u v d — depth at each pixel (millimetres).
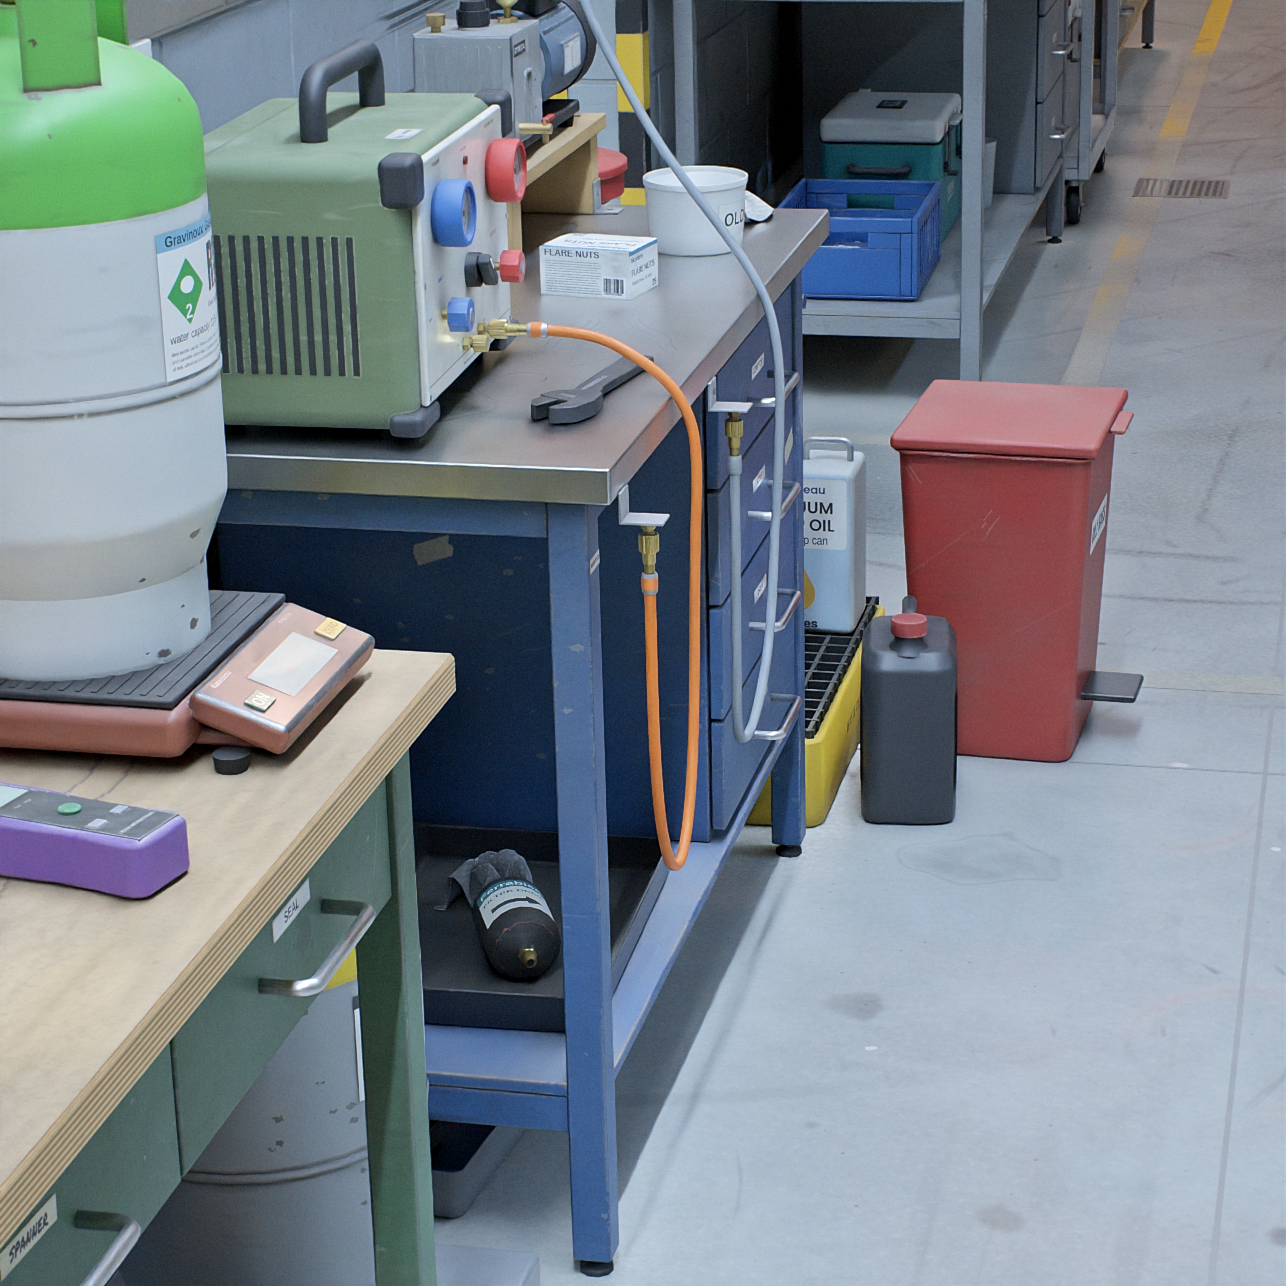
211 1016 1961
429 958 3321
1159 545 5349
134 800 2066
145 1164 1863
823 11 7159
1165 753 4429
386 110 3034
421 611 3597
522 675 3595
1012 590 4319
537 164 3564
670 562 3507
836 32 7169
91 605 2119
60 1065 1702
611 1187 3088
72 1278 1762
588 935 2986
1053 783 4331
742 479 3595
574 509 2843
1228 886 3985
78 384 2049
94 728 2100
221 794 2073
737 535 3248
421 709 2253
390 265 2810
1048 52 7170
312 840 2026
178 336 2087
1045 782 4335
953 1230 3186
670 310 3372
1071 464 4226
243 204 2816
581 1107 3051
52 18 1995
